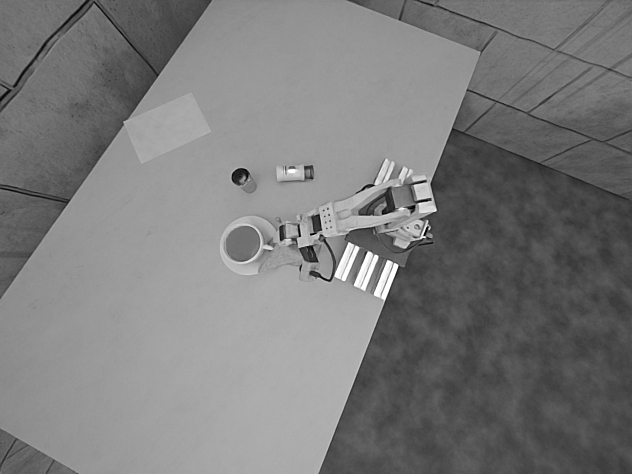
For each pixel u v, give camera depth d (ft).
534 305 4.029
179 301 1.648
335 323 1.638
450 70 2.069
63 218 1.748
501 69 3.271
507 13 2.698
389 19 2.167
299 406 1.533
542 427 3.667
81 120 2.001
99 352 1.575
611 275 4.155
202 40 2.084
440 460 3.555
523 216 4.340
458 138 4.632
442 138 1.936
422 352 3.849
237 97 1.977
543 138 3.982
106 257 1.698
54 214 2.110
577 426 3.679
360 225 0.965
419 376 3.778
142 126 1.905
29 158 1.794
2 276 1.947
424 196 0.816
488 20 2.832
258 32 2.112
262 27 2.123
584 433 3.661
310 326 1.631
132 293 1.653
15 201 1.824
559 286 4.100
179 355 1.580
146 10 2.108
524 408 3.715
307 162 1.872
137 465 1.454
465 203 4.369
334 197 1.819
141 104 1.947
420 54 2.097
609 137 3.497
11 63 1.519
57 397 1.518
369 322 1.643
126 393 1.530
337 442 3.577
